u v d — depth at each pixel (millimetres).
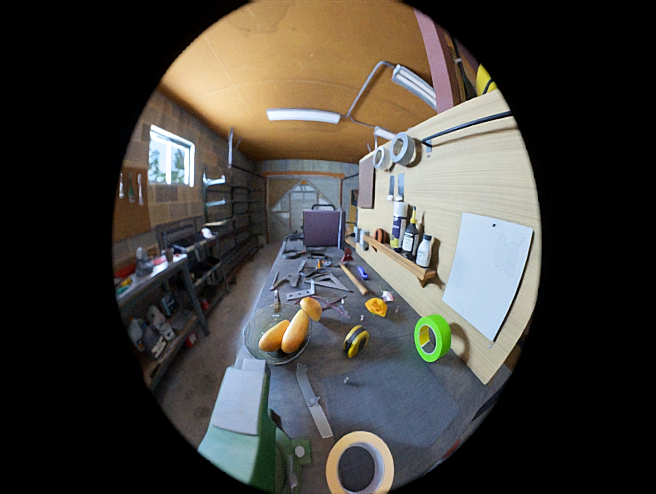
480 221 199
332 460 86
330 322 443
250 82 893
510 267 118
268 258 3311
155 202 696
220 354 900
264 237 4423
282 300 537
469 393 126
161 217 804
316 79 1021
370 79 947
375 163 642
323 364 297
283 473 65
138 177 410
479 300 193
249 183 3674
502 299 130
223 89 834
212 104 971
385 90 1055
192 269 1231
